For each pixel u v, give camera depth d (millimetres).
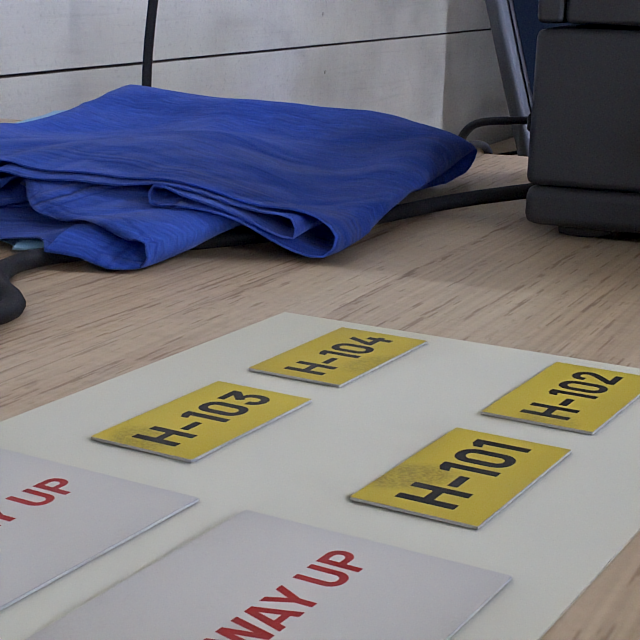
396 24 1148
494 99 1407
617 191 372
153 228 338
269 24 951
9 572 166
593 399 235
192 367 254
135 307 300
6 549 172
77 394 237
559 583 166
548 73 367
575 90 366
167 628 152
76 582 165
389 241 377
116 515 183
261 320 290
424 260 352
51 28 735
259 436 217
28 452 209
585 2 357
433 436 218
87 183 377
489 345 271
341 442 214
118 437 214
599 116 365
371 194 391
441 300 310
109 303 304
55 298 308
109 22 781
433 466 203
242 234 366
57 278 327
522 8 658
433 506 187
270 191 379
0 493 190
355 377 247
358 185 403
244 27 920
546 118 372
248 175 390
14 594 160
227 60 908
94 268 339
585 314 298
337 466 204
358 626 153
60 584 164
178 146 408
